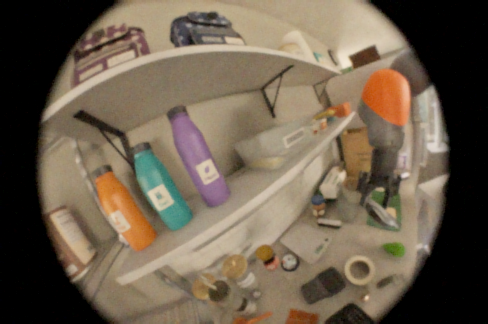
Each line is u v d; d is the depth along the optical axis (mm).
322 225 502
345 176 687
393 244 193
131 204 179
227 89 384
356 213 445
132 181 292
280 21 628
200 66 202
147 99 211
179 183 367
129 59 130
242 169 447
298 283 311
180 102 318
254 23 496
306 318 177
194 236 171
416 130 323
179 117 213
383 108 148
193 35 181
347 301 164
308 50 439
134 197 294
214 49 171
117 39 109
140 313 223
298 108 649
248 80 372
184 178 375
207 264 398
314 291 240
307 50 439
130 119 235
